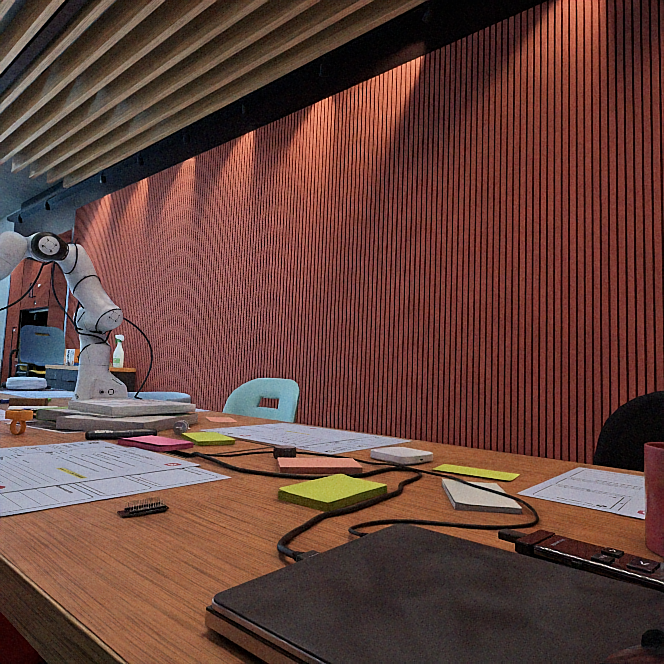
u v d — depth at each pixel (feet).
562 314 6.348
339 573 1.088
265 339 10.077
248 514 1.722
